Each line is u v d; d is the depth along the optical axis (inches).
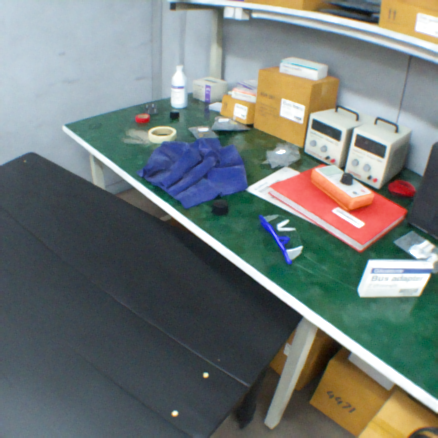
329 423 49.79
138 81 87.67
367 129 42.83
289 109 51.21
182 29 76.74
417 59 42.99
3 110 67.83
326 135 46.74
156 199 40.66
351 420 46.93
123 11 75.03
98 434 21.32
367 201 37.72
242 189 41.62
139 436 21.58
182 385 25.17
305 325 35.02
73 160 86.03
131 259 35.85
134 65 84.61
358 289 29.79
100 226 39.86
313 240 35.28
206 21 70.54
